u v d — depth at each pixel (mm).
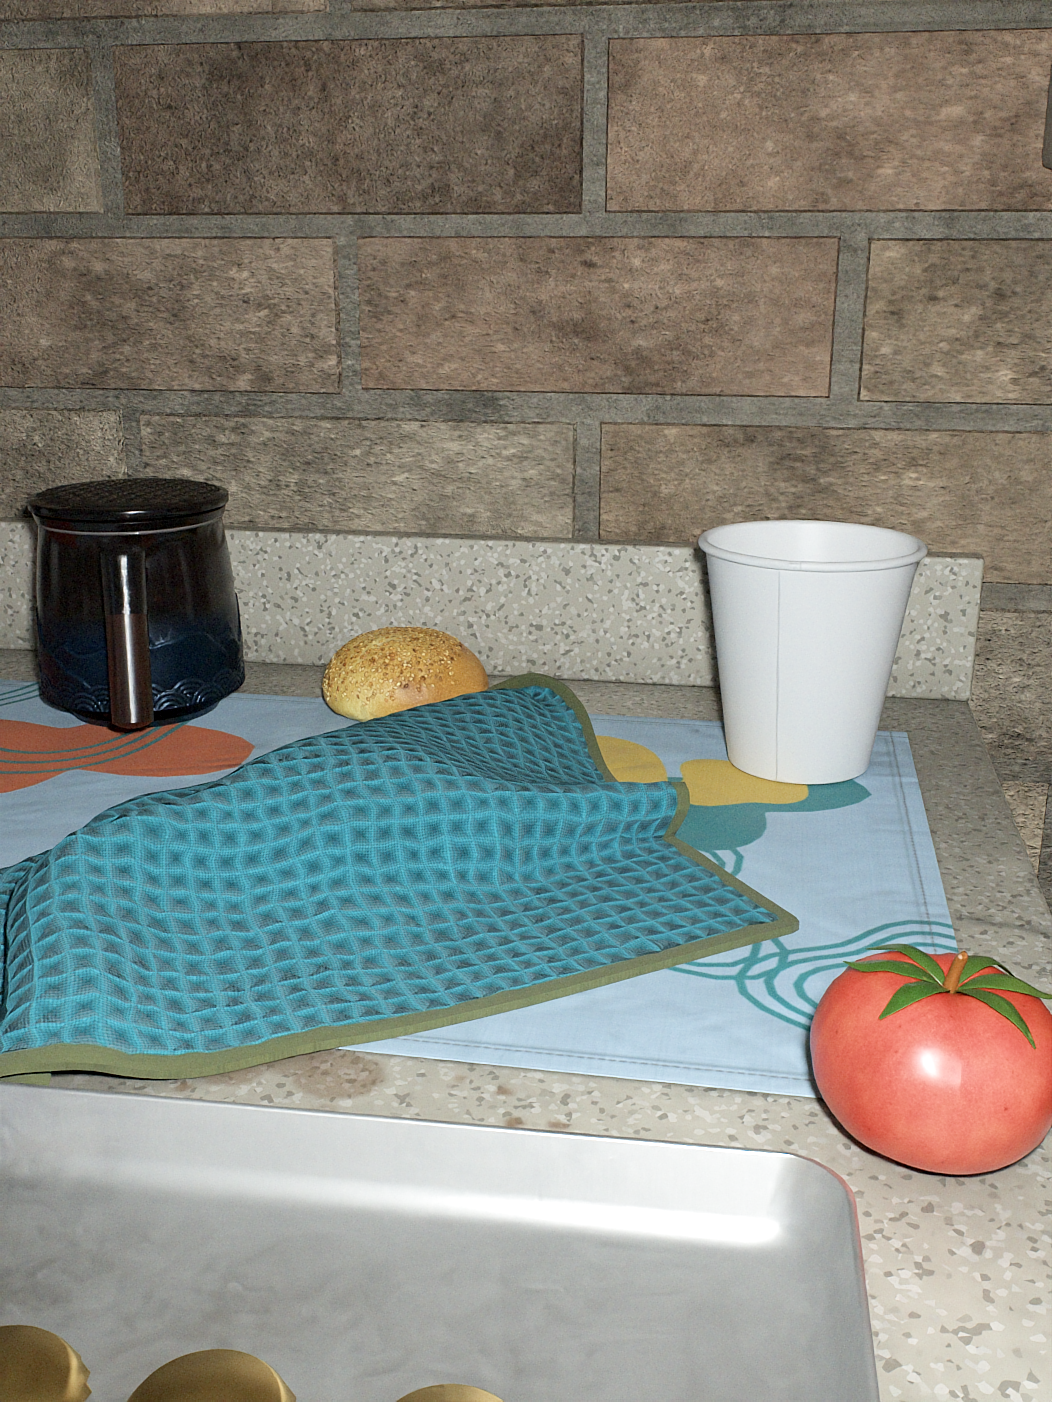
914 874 480
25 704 659
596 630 691
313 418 706
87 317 710
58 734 617
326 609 714
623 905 449
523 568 689
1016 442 650
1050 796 699
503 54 639
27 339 719
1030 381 639
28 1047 346
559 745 566
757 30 621
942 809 539
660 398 675
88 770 574
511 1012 391
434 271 673
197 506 602
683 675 690
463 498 703
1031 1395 262
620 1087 358
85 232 702
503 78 642
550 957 416
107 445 728
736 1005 395
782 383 660
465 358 683
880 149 623
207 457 721
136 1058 354
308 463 712
